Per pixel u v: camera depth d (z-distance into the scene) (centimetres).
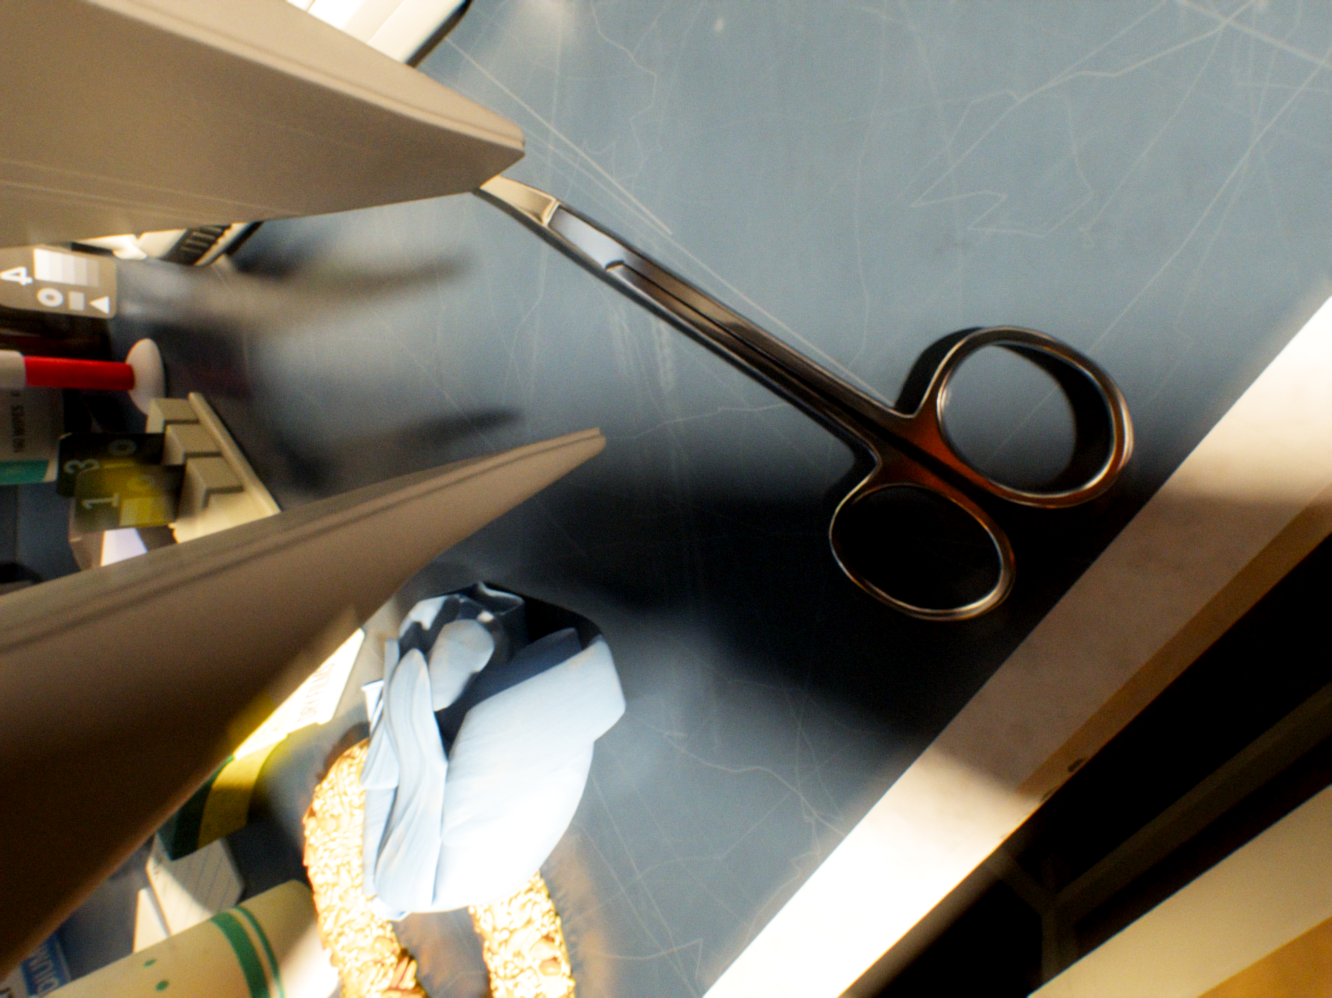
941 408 8.9
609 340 12.7
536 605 14.6
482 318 14.8
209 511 21.3
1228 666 72.2
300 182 6.1
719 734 12.0
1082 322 8.1
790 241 10.3
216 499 21.1
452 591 15.1
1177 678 75.0
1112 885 69.6
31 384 24.4
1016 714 9.0
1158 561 7.9
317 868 19.5
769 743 11.4
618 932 14.1
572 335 13.2
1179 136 7.4
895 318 9.4
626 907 13.8
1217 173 7.2
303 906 22.6
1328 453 6.9
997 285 8.6
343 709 20.5
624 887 13.8
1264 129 7.0
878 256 9.5
